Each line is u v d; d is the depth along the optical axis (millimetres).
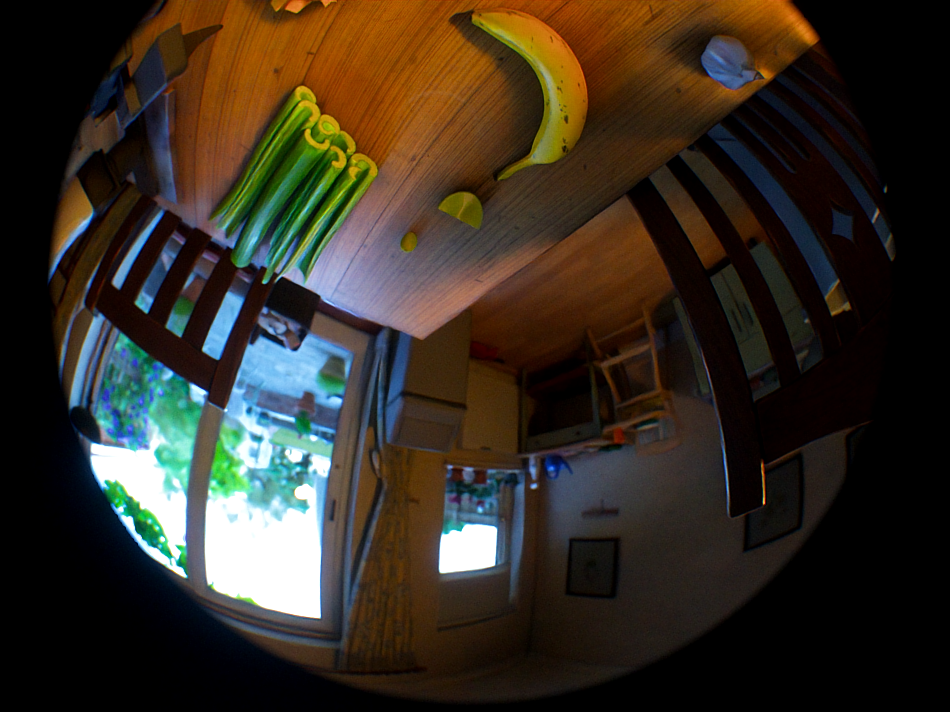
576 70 173
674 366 1711
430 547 1335
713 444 1191
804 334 695
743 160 447
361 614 707
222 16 114
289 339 1226
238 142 242
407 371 1384
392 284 434
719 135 523
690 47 148
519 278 1567
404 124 247
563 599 1198
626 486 1530
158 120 167
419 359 1450
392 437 1278
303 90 200
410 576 1041
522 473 2130
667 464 1386
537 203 312
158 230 340
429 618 938
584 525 1574
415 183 300
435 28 175
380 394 1652
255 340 1170
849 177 127
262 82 192
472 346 2105
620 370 2086
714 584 502
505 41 169
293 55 178
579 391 2263
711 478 1071
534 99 223
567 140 223
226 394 367
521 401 2393
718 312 189
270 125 216
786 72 122
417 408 1306
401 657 550
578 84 181
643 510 1314
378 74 206
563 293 1648
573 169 276
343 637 527
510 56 193
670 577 797
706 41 136
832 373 81
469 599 1220
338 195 262
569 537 1591
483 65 202
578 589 1190
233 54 156
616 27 156
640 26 149
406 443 1303
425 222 341
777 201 357
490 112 236
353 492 1350
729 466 132
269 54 170
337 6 148
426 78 212
